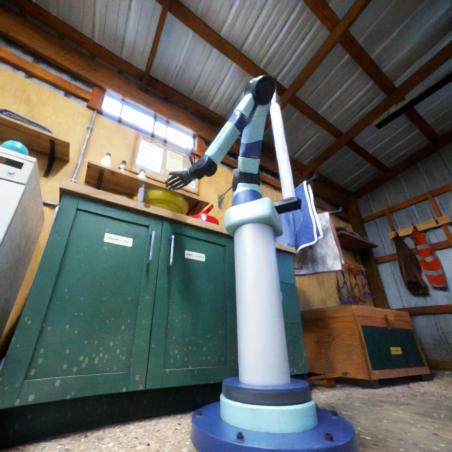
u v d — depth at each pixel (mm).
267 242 884
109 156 1565
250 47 2071
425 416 949
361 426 799
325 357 1657
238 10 1866
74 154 1598
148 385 827
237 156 2721
